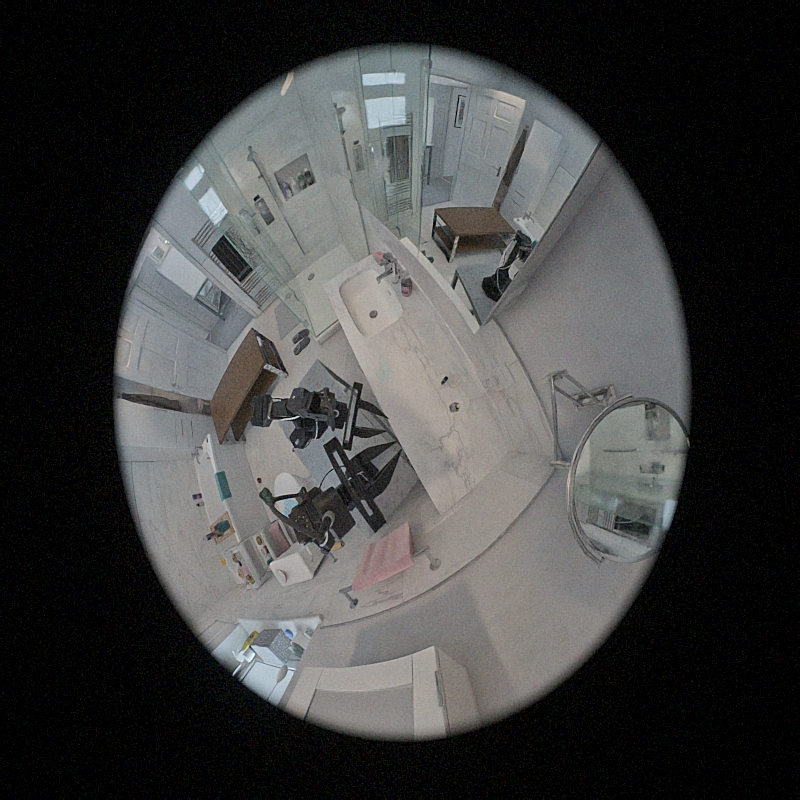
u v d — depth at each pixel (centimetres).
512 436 68.2
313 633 27.9
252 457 156.3
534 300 31.2
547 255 21.4
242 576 58.1
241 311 196.8
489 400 73.2
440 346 83.3
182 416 87.7
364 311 106.0
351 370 171.8
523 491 44.6
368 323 104.4
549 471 40.7
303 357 176.0
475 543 41.4
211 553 68.9
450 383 78.4
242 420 148.3
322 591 52.7
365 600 40.5
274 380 156.4
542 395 42.2
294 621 31.8
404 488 81.2
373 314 103.7
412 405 78.7
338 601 43.5
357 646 22.3
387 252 83.3
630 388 13.0
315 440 85.9
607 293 12.9
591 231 10.4
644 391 9.6
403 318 86.3
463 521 55.7
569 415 33.3
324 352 176.1
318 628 30.4
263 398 44.9
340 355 174.9
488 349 59.0
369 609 35.6
